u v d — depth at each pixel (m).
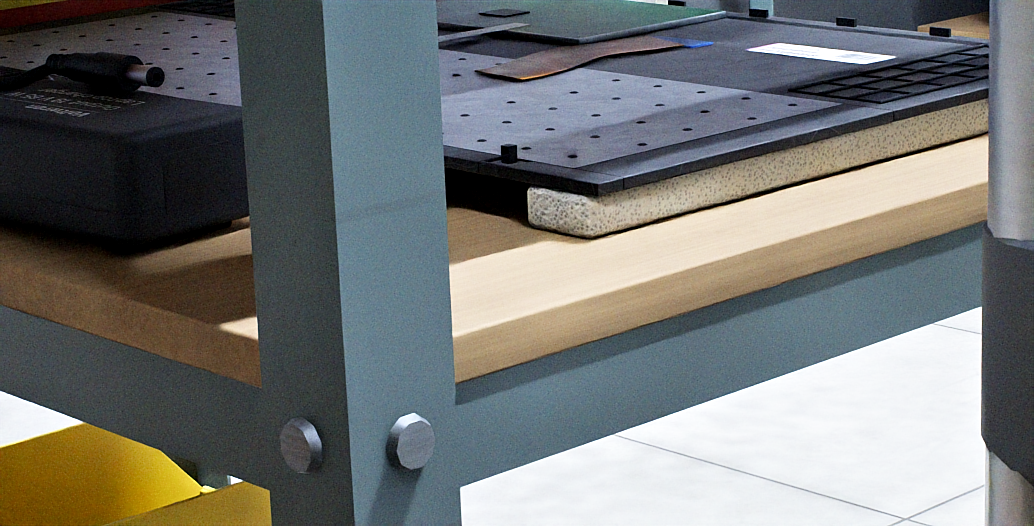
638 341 0.560
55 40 0.859
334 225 0.487
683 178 0.614
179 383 0.550
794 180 0.645
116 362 0.568
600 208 0.594
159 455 1.156
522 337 0.532
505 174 0.613
